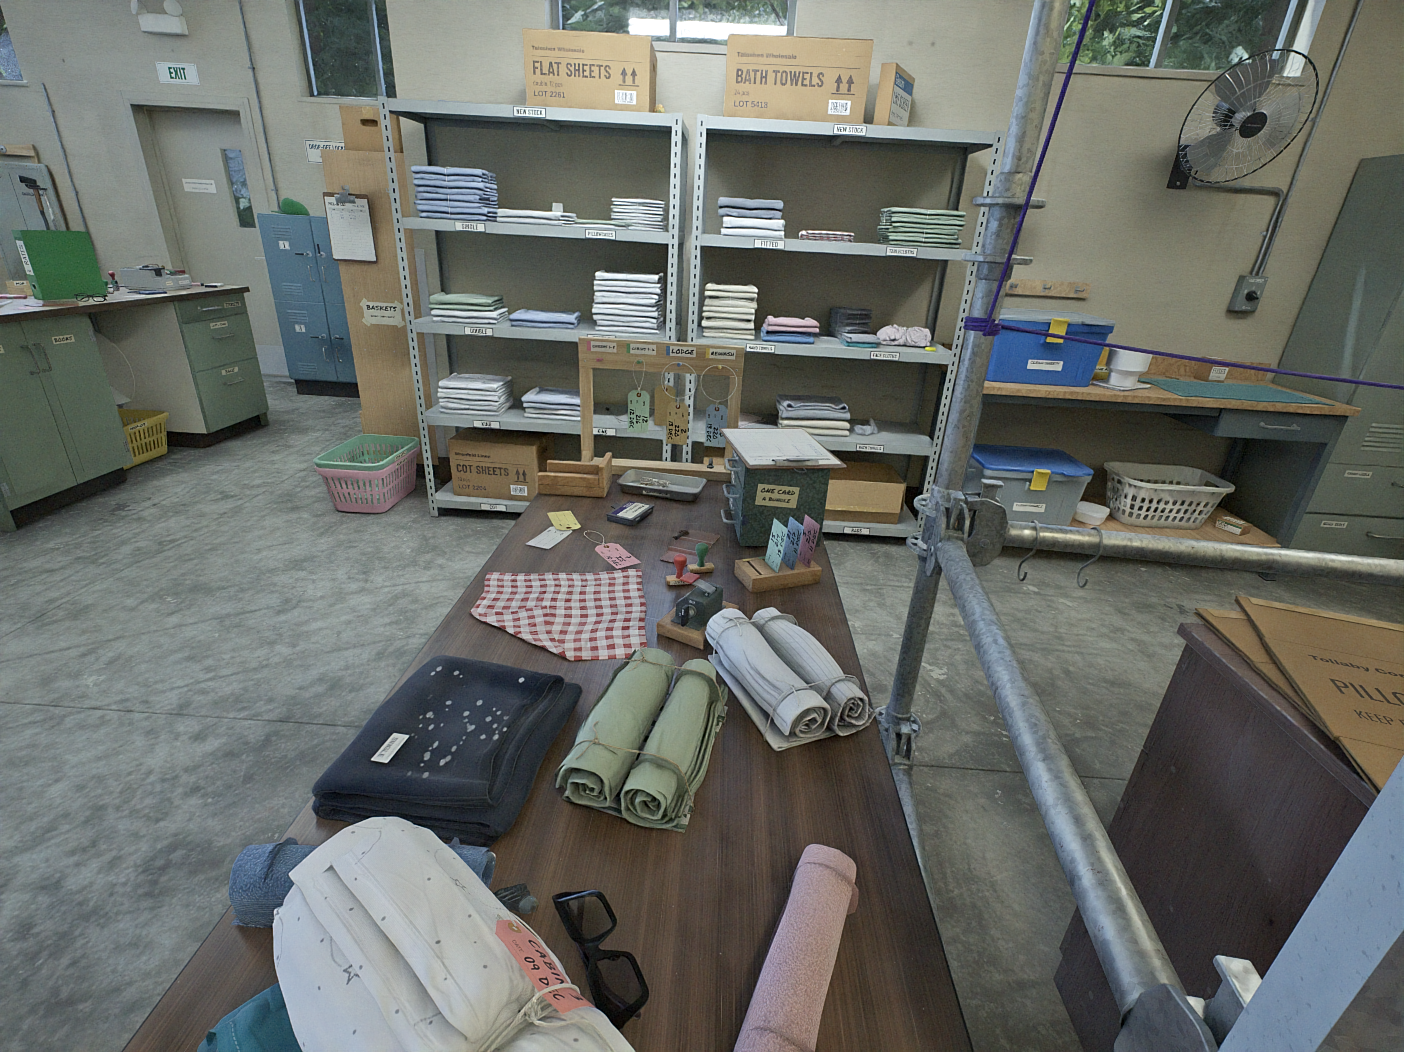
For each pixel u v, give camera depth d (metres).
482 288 3.423
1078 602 2.975
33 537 3.016
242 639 2.395
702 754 0.908
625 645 1.184
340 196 3.298
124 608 2.535
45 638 2.339
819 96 2.643
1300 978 0.330
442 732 0.896
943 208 3.190
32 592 2.603
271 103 5.034
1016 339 2.922
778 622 1.142
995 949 1.488
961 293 3.342
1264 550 1.300
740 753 0.957
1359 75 2.913
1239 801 0.972
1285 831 0.893
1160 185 3.115
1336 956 0.310
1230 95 2.674
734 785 0.901
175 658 2.276
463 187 2.866
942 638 2.645
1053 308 3.354
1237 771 0.979
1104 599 3.013
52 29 4.895
